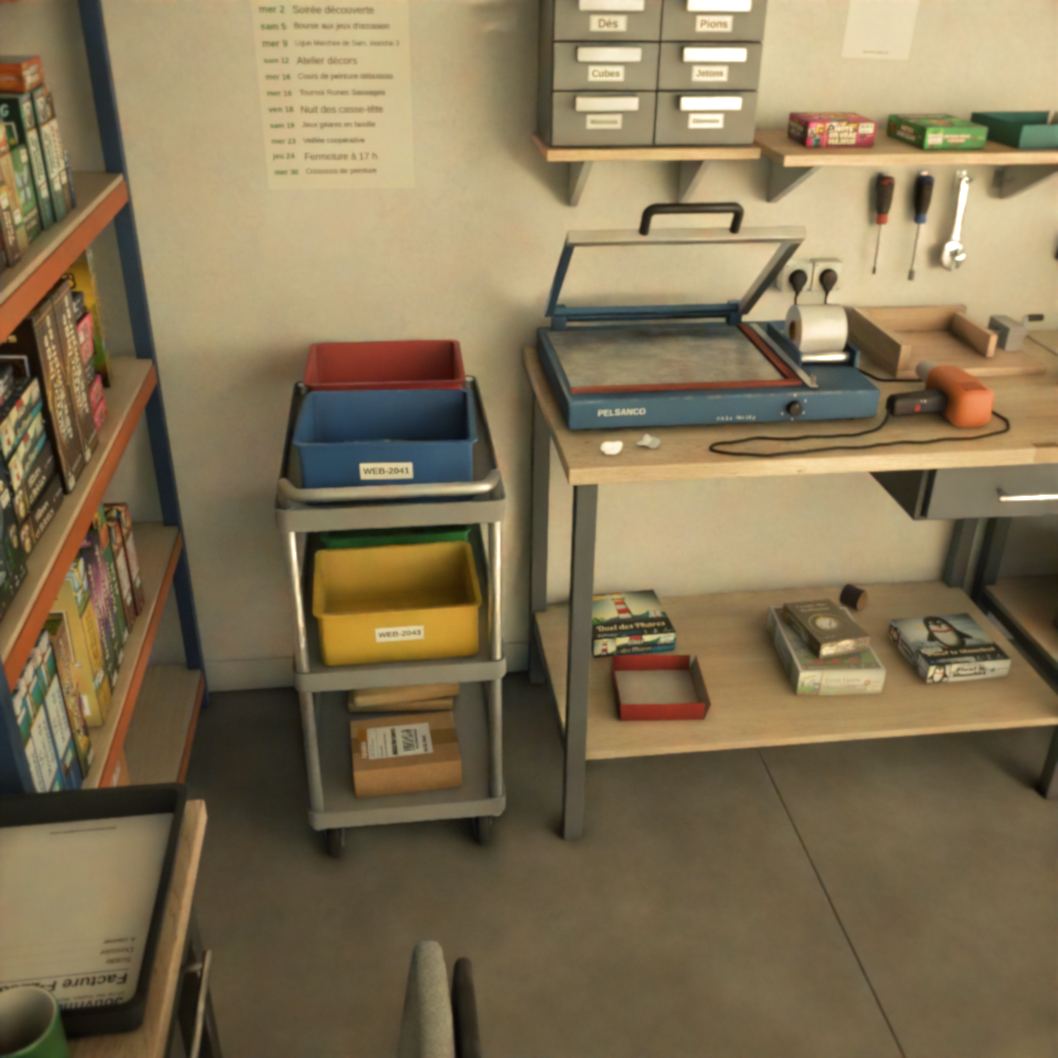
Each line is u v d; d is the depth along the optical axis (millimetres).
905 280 2552
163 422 2409
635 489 2722
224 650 2789
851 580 2936
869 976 2083
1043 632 2727
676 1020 1994
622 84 2071
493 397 2559
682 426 2102
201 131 2209
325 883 2270
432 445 1907
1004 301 2609
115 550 2051
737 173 2386
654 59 2058
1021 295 2608
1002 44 2329
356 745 2314
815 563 2895
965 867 2331
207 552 2653
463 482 1835
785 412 2087
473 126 2271
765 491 2772
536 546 2688
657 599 2742
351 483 1929
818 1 2242
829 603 2636
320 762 2372
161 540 2466
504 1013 2002
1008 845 2389
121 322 2368
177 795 1371
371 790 2270
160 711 2569
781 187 2325
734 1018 1999
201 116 2196
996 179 2464
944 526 2892
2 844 1332
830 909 2226
